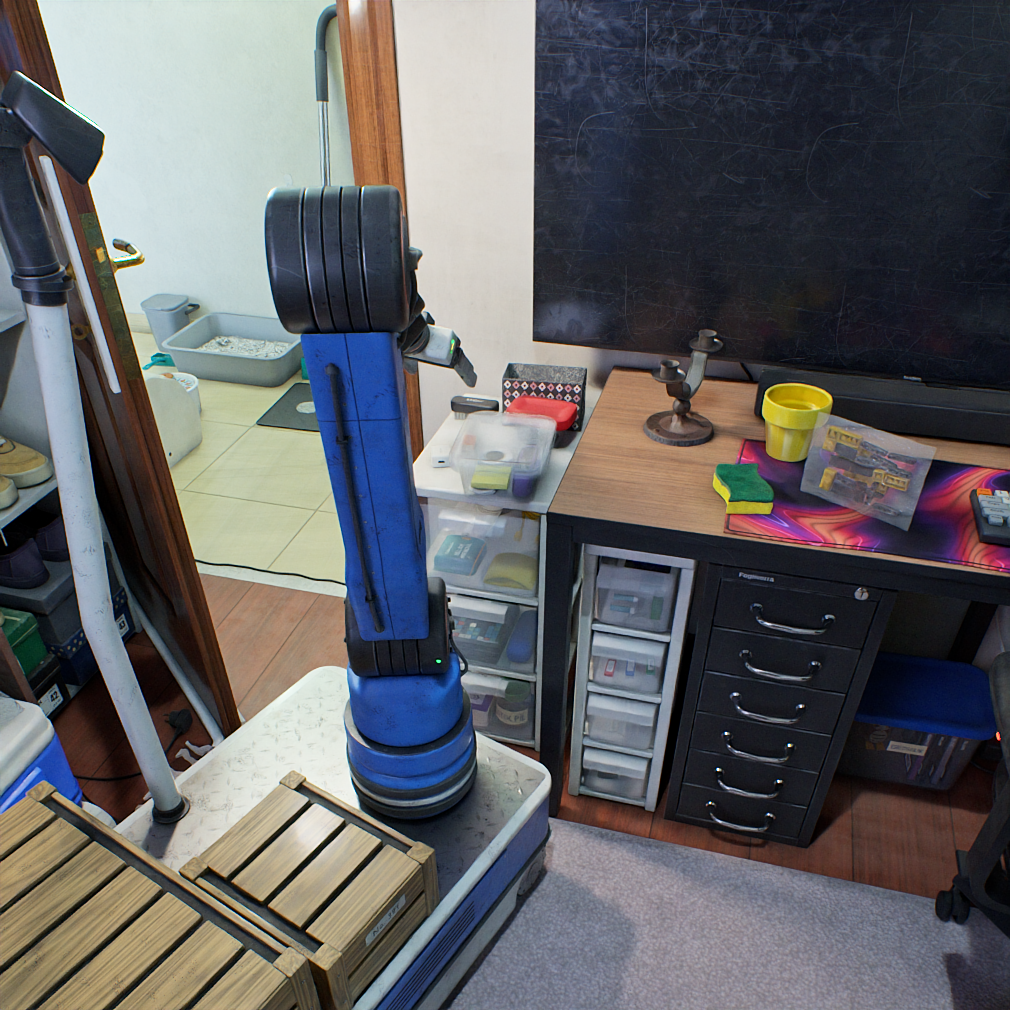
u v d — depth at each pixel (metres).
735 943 1.551
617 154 1.428
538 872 1.639
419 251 0.807
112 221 3.480
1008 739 1.025
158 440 1.494
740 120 1.352
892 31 1.235
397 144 1.586
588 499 1.341
